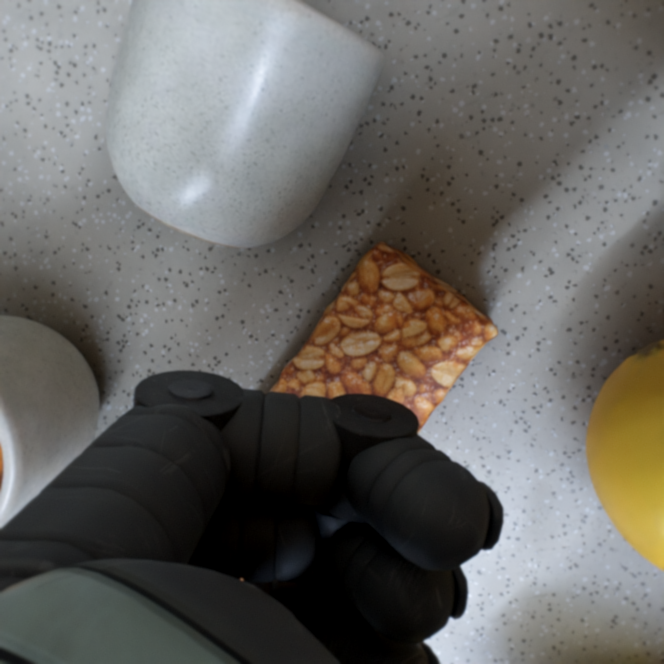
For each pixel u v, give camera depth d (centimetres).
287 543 11.9
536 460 19.6
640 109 17.2
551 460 19.5
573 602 20.4
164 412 10.1
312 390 18.6
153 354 20.7
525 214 18.2
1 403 15.4
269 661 5.0
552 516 19.9
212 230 14.8
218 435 10.3
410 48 17.7
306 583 13.3
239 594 5.7
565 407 19.1
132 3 13.8
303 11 12.5
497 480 19.9
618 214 17.8
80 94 19.3
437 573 10.9
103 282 20.5
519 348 19.0
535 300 18.6
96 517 7.4
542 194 18.0
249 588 6.0
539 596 20.5
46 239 20.4
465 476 10.1
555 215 18.1
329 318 18.2
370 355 18.2
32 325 18.8
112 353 20.9
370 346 18.1
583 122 17.5
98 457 8.7
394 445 10.6
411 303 17.7
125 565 5.6
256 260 19.6
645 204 17.7
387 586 10.8
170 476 8.7
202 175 13.7
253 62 12.7
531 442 19.5
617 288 18.2
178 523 8.3
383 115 18.2
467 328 17.7
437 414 19.8
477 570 20.6
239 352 20.3
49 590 5.3
